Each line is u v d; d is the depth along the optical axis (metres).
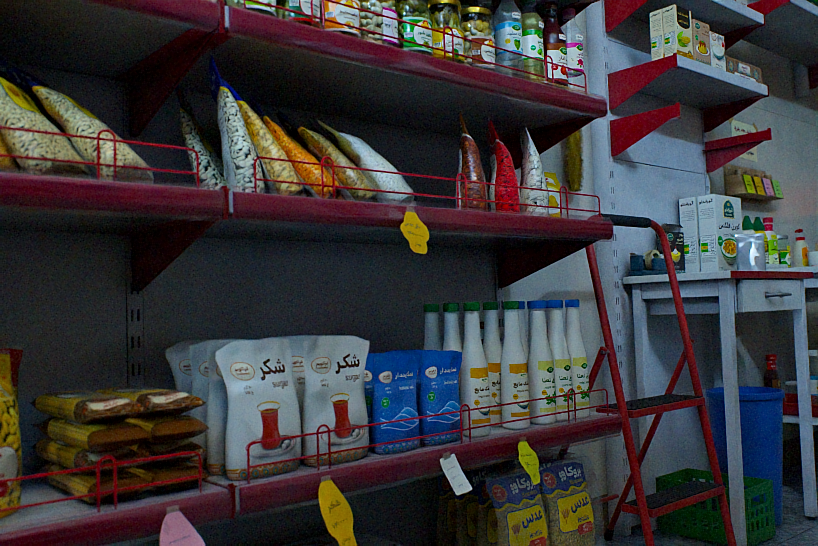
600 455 2.461
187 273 1.538
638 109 2.613
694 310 2.369
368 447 1.392
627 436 1.890
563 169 2.426
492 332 1.712
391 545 1.513
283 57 1.370
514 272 2.072
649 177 2.632
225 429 1.280
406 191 1.490
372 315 1.831
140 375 1.463
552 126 1.958
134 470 1.203
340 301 1.774
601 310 1.948
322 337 1.344
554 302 1.766
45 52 1.305
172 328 1.511
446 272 1.994
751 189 3.055
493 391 1.692
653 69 2.380
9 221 1.213
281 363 1.322
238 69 1.429
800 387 2.553
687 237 2.690
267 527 1.619
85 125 1.142
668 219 2.694
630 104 2.584
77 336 1.395
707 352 2.811
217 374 1.292
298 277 1.704
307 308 1.715
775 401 2.477
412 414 1.453
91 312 1.414
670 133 2.736
